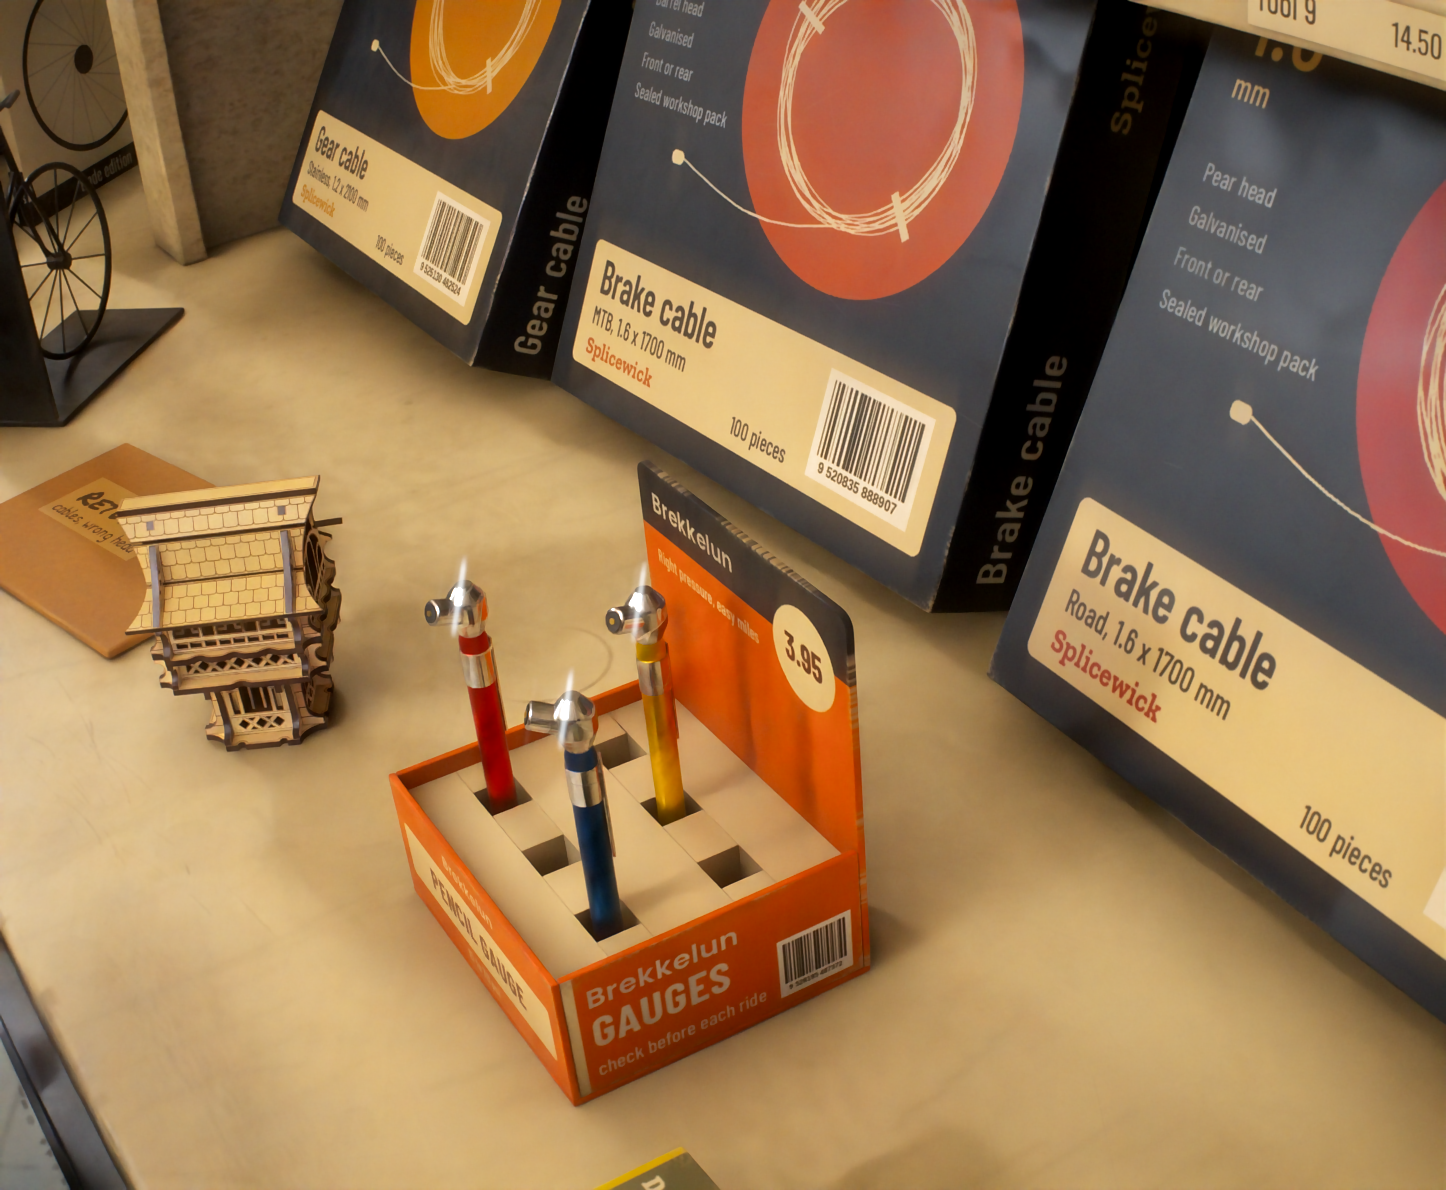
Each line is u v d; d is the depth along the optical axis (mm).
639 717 740
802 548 938
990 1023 649
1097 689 730
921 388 834
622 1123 623
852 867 648
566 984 604
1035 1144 598
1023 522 845
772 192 914
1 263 1087
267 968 703
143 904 741
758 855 662
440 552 965
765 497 921
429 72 1172
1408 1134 580
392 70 1216
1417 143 617
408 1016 676
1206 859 711
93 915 737
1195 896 694
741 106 932
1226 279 688
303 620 793
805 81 893
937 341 826
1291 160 664
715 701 714
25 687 888
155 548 785
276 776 810
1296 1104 599
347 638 902
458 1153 616
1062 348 815
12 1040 1834
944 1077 629
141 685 881
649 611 638
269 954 710
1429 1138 577
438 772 715
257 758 823
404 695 856
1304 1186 568
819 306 888
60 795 809
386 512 1007
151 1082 653
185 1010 685
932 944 687
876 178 855
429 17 1182
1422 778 602
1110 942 678
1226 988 650
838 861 643
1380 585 623
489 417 1095
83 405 1163
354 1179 609
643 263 999
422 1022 673
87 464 1079
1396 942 604
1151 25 769
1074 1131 601
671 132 978
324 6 1364
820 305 887
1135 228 812
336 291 1290
